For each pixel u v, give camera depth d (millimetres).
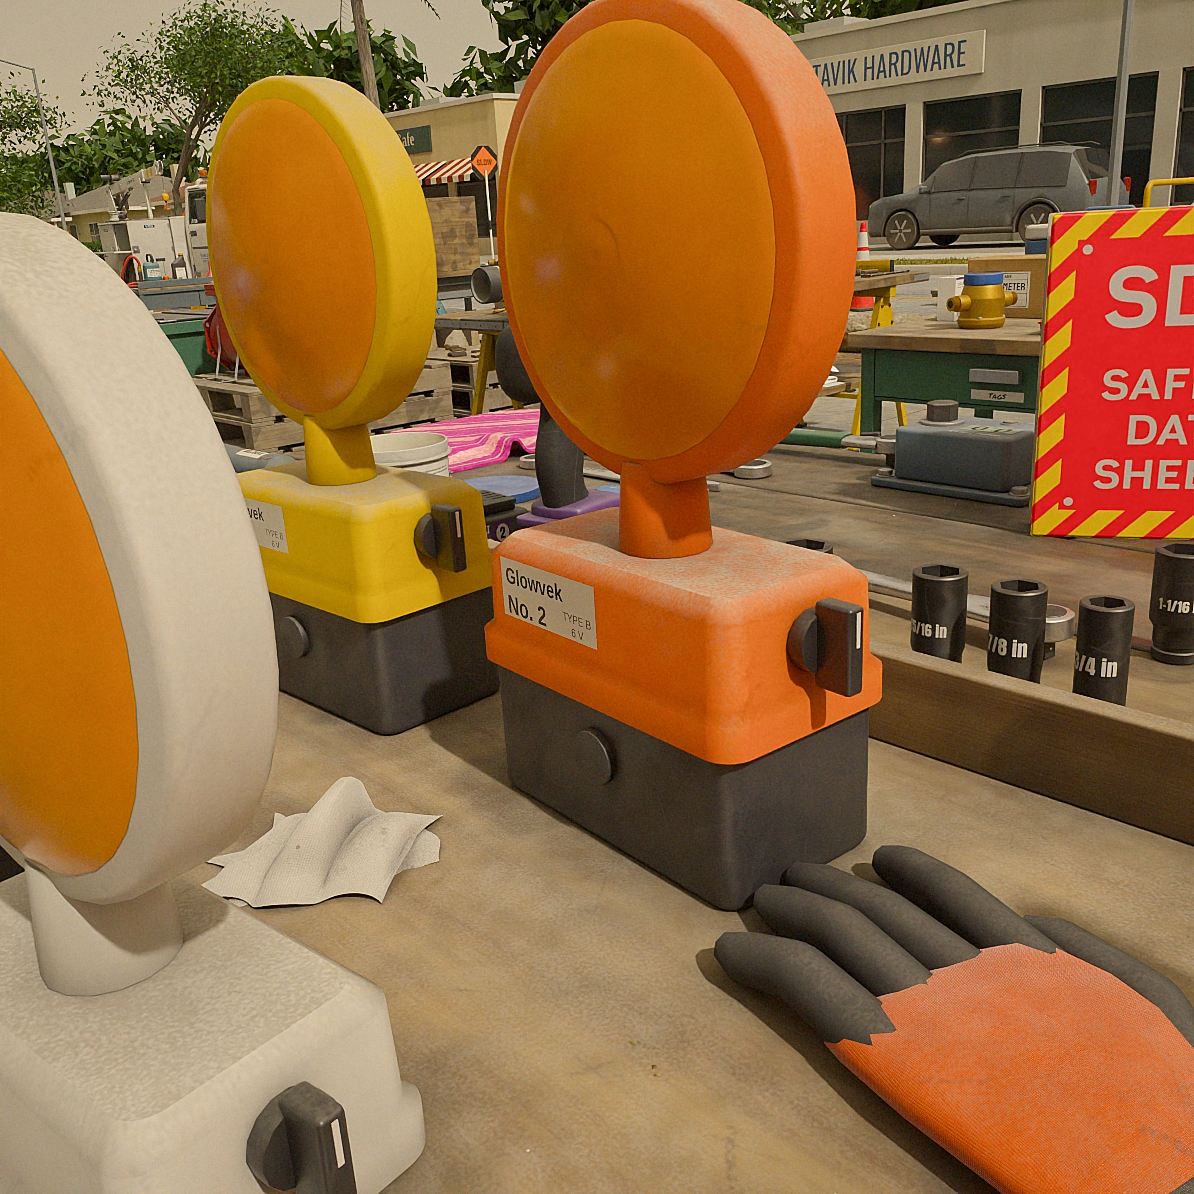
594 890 486
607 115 430
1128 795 509
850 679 433
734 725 431
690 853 470
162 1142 288
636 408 462
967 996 368
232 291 669
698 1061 385
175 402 257
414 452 1249
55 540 254
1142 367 1081
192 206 19683
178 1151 288
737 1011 408
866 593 469
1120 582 1011
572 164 449
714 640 428
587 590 482
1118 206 3203
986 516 1244
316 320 610
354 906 485
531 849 521
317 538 634
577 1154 350
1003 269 2965
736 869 456
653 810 483
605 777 499
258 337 657
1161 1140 311
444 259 7205
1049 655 852
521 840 529
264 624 268
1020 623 727
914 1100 337
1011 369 2606
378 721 641
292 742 646
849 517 1271
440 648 654
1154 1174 303
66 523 250
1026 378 2585
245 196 625
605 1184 339
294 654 681
